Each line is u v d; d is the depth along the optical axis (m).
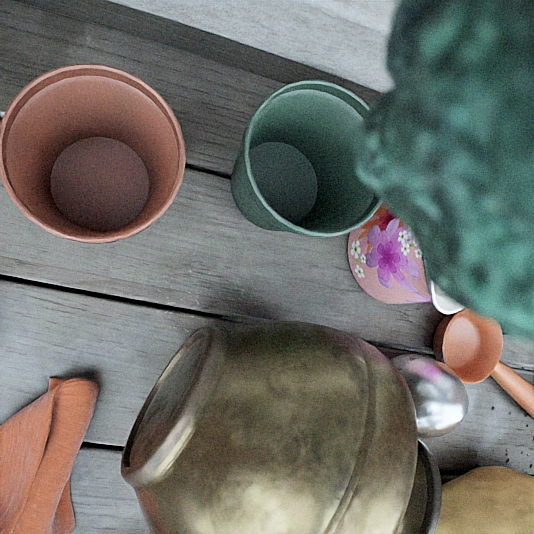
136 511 0.309
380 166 0.063
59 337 0.297
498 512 0.302
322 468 0.179
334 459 0.181
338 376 0.204
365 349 0.231
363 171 0.067
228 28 0.251
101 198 0.299
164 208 0.233
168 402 0.225
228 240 0.331
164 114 0.243
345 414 0.191
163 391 0.249
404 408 0.207
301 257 0.347
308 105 0.283
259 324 0.249
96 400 0.303
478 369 0.372
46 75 0.217
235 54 0.314
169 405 0.218
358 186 0.296
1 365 0.286
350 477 0.179
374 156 0.064
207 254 0.326
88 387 0.281
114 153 0.302
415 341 0.375
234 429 0.189
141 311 0.312
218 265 0.328
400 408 0.205
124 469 0.216
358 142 0.067
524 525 0.290
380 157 0.063
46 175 0.281
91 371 0.302
